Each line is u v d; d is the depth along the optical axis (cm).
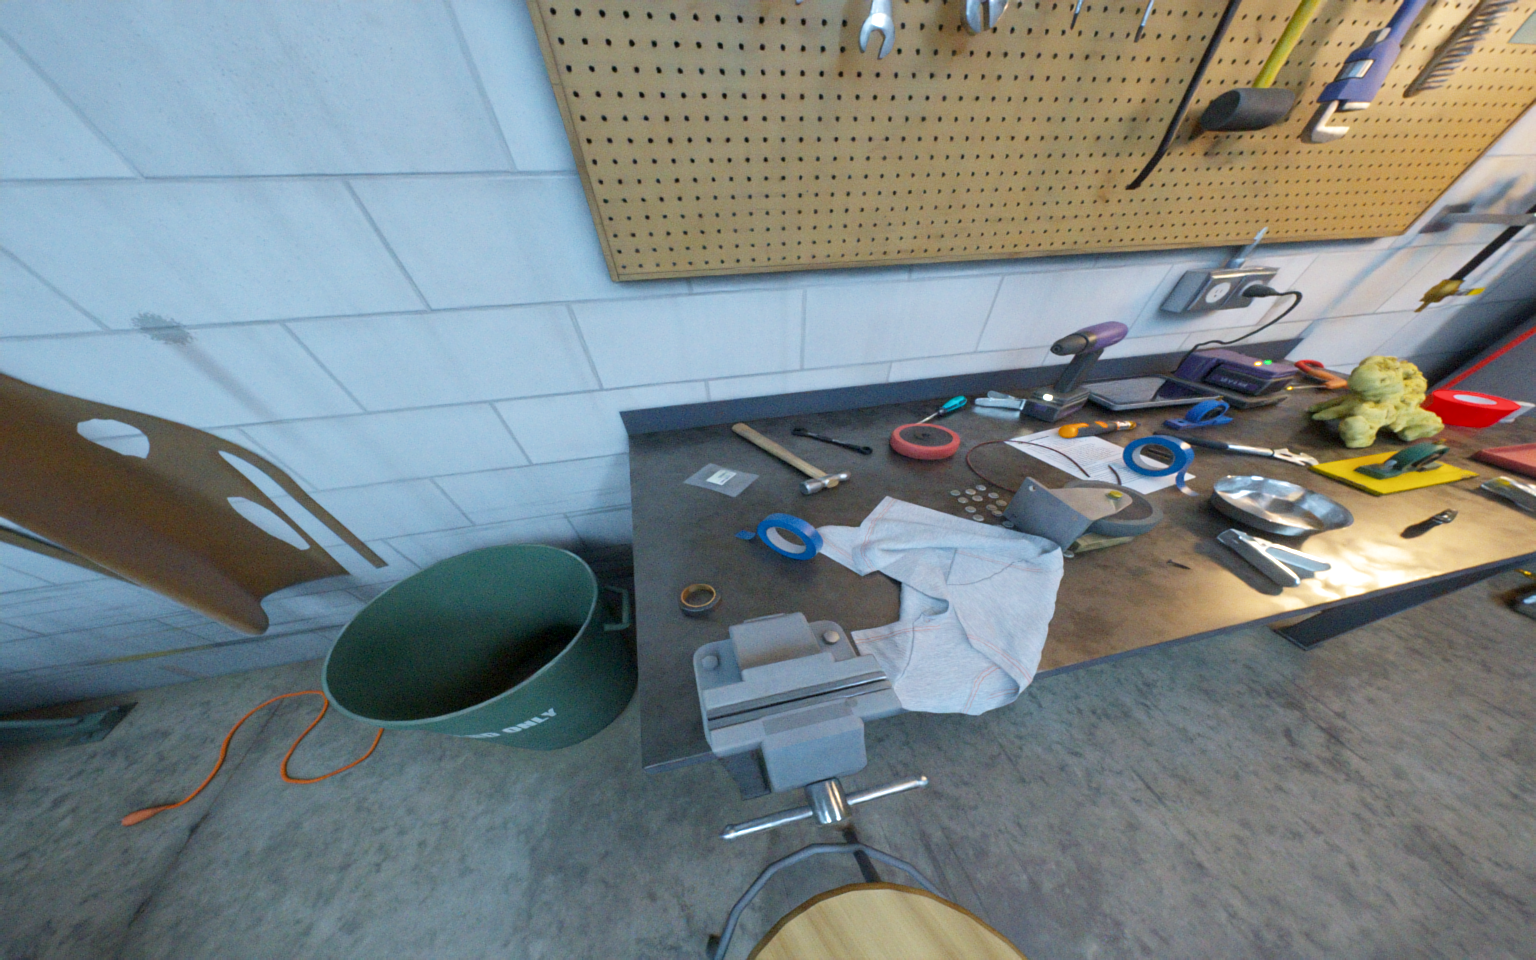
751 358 86.4
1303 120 72.3
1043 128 64.8
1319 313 113.5
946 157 67.0
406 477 89.9
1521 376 119.3
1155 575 56.1
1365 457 77.2
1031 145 66.2
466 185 57.2
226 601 85.7
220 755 109.8
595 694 97.5
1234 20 59.9
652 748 39.8
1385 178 84.2
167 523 82.9
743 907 70.7
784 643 41.7
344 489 88.8
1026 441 86.7
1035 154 67.6
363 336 68.1
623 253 65.2
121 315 59.6
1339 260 101.0
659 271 68.2
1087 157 69.3
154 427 71.5
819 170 62.6
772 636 42.5
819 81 55.2
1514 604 138.3
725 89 53.9
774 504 71.0
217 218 54.4
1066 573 56.7
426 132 52.7
